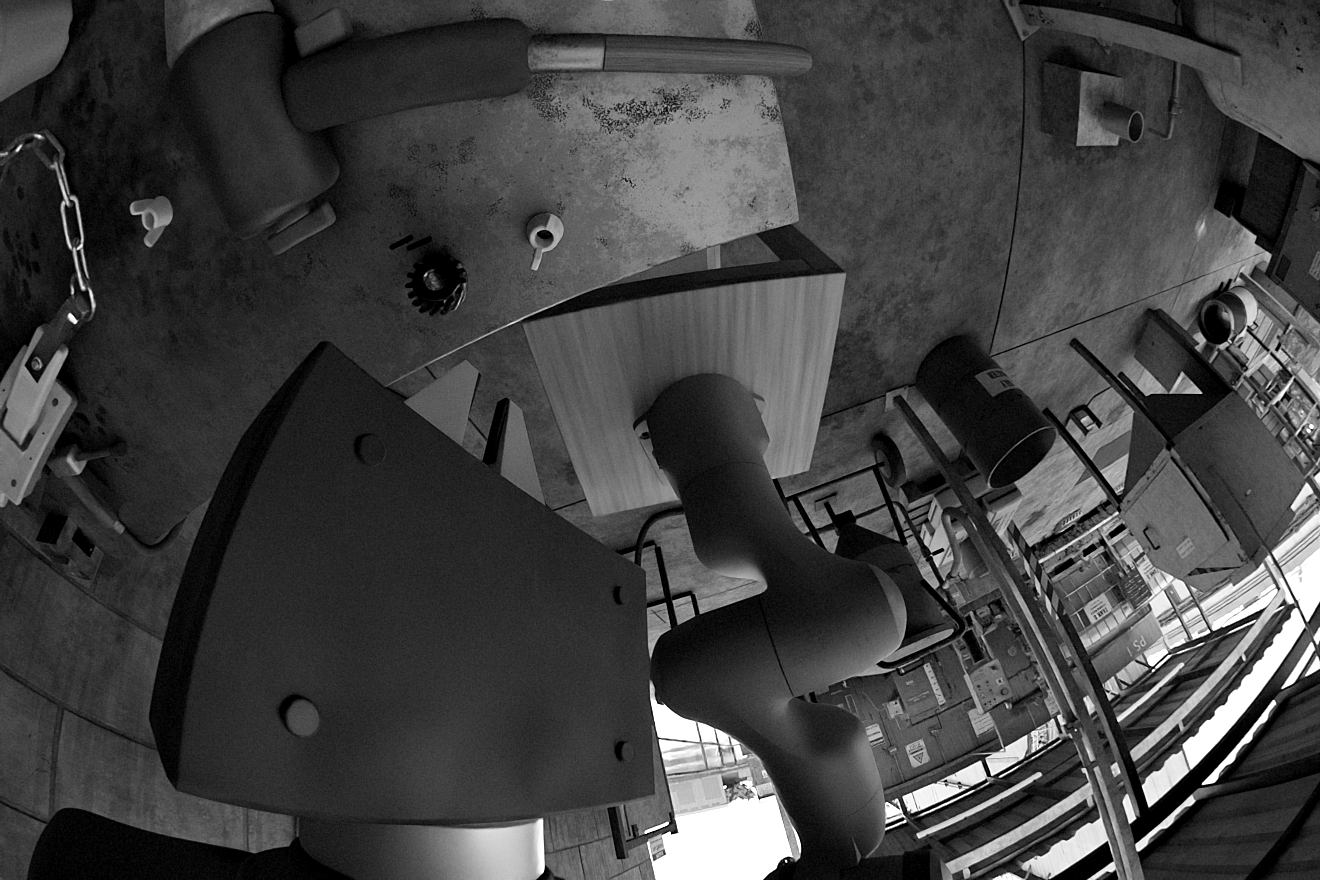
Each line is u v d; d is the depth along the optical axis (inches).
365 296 9.01
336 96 4.53
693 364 22.06
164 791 11.00
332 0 3.98
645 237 9.83
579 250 9.72
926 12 27.57
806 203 43.97
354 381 2.79
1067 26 21.64
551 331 19.01
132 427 8.39
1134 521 61.00
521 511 4.19
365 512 2.60
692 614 121.51
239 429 10.32
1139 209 46.94
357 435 2.71
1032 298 59.68
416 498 3.07
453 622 2.99
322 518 2.27
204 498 11.76
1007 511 85.01
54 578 9.05
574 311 18.61
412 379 49.64
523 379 53.84
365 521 2.58
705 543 17.97
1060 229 49.73
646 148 8.27
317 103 4.46
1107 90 27.07
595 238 9.59
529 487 5.84
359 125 6.19
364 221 7.73
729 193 9.38
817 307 20.89
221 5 2.13
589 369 20.97
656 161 8.53
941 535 88.94
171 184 4.82
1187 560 46.38
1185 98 28.39
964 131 38.29
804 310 20.89
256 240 6.92
